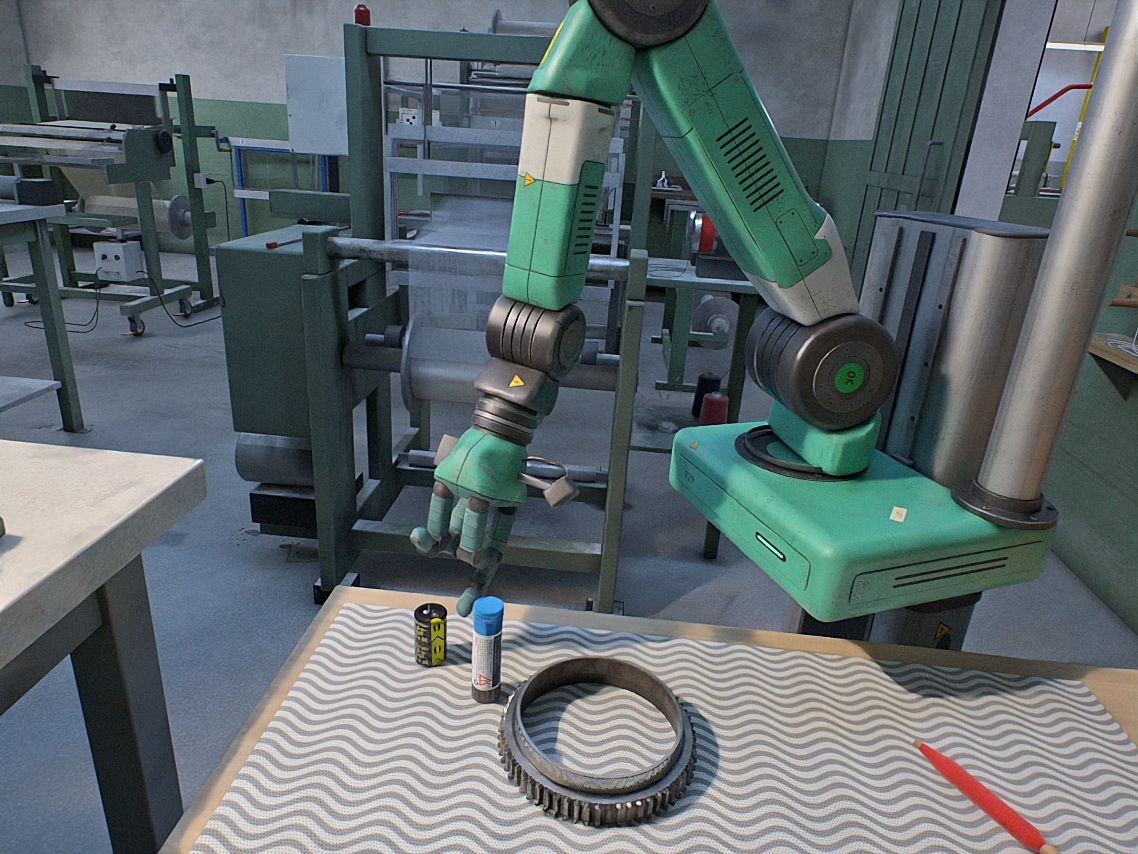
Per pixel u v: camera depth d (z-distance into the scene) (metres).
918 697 0.681
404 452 2.383
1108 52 0.565
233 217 6.441
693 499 0.814
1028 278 0.693
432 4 5.714
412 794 0.548
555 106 0.590
